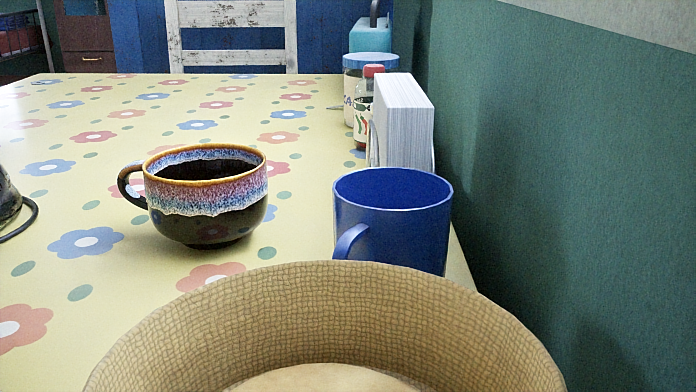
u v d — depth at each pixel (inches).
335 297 13.37
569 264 13.26
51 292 17.17
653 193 9.57
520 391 10.73
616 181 10.92
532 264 15.97
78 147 30.53
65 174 26.67
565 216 13.52
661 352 9.29
